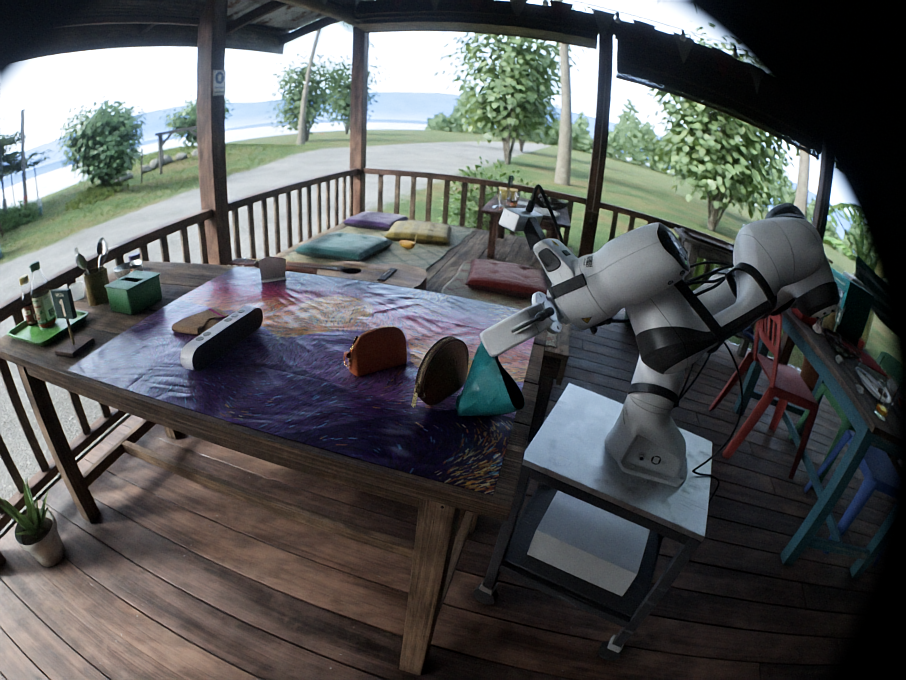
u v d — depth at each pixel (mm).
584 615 1247
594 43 1993
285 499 1622
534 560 1163
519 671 1113
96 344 973
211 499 1600
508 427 749
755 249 477
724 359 2718
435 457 687
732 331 505
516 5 2037
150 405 784
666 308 524
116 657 1057
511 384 689
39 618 1124
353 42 2626
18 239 6578
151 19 1132
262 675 1088
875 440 887
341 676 1105
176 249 4276
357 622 1245
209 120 1705
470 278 2107
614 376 2394
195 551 1409
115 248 1514
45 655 998
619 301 521
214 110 1687
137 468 1704
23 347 983
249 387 823
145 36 1827
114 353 932
